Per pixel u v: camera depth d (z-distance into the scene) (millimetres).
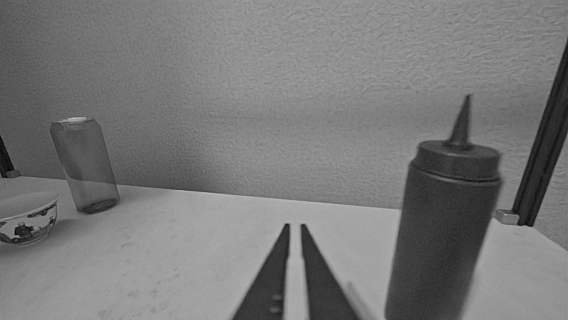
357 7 397
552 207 417
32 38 587
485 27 363
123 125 601
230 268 263
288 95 472
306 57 441
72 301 225
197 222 357
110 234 332
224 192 587
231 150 545
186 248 298
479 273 248
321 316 73
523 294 222
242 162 547
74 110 627
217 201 424
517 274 245
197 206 407
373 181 483
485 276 244
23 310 217
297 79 458
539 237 304
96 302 224
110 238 323
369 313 207
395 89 421
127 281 248
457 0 362
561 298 217
